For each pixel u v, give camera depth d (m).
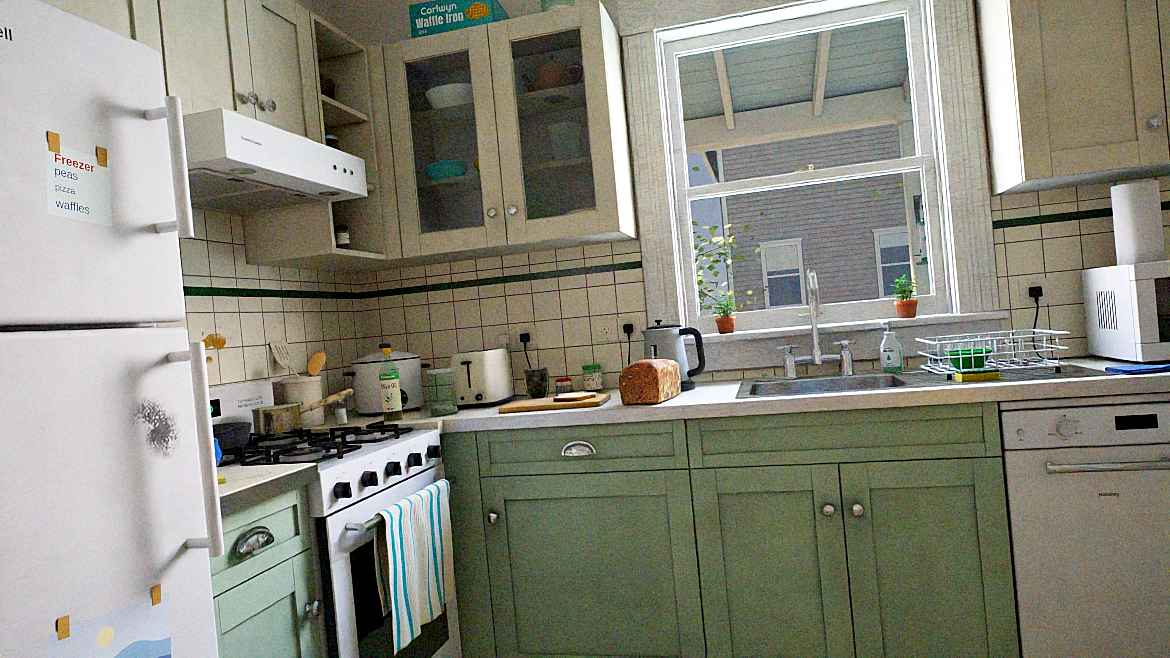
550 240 2.471
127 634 1.059
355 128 2.589
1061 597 1.856
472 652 2.270
